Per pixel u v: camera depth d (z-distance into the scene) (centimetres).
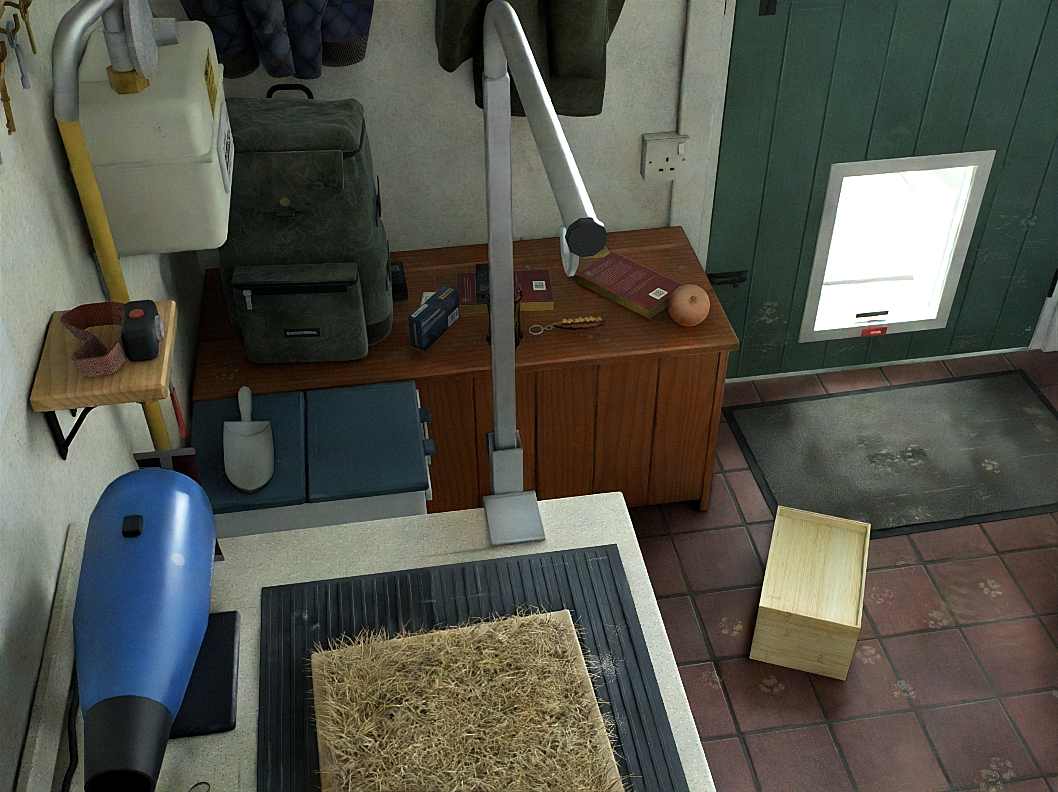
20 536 104.9
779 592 202.4
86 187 125.5
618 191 229.4
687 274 220.4
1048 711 198.0
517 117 215.5
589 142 221.4
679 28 209.1
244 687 109.6
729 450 249.5
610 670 110.5
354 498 173.5
